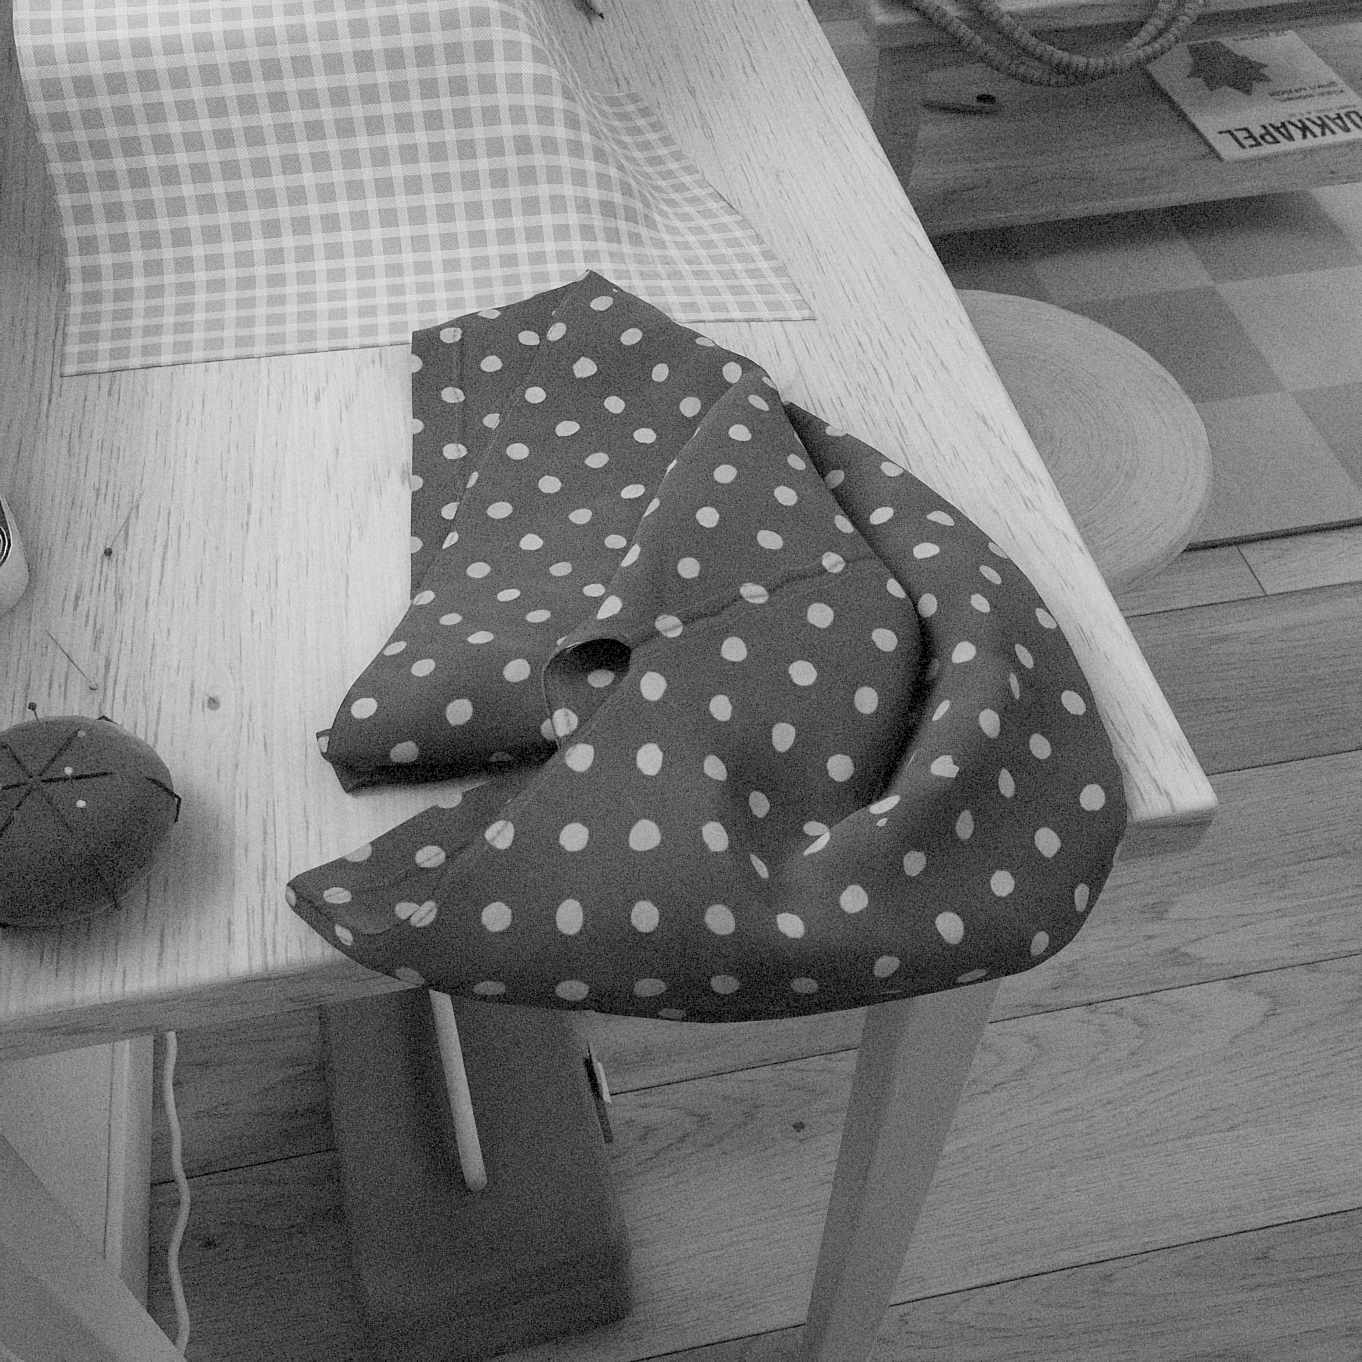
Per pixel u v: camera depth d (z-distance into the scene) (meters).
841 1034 1.207
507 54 0.602
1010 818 0.432
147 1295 1.079
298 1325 1.067
